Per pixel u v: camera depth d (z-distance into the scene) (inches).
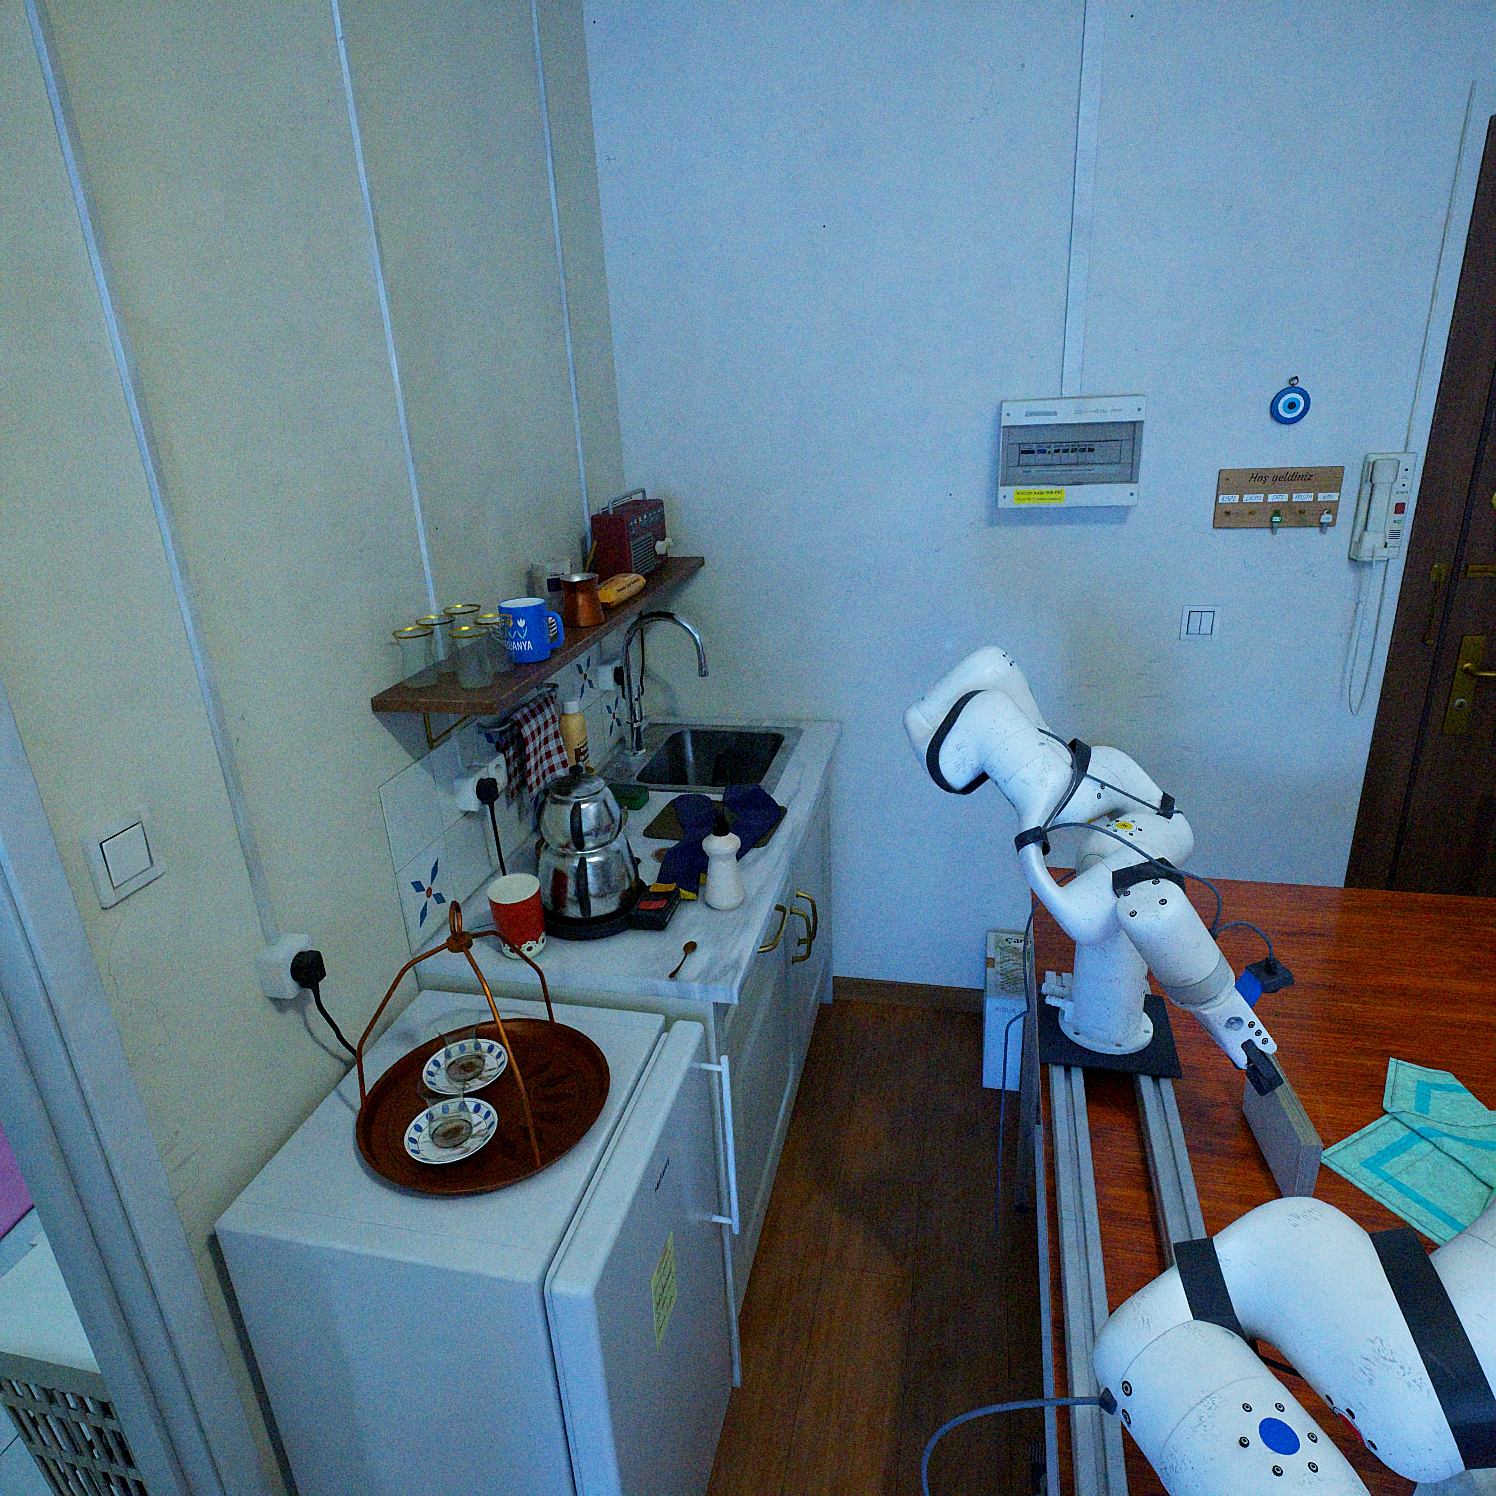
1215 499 88.47
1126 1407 24.19
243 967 49.76
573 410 87.07
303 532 53.01
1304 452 85.54
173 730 44.87
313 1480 52.52
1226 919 67.36
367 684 59.08
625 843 66.81
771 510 98.00
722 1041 63.27
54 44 37.56
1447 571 85.79
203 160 45.41
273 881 51.69
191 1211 46.95
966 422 90.94
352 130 55.70
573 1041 57.35
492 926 67.79
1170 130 79.57
